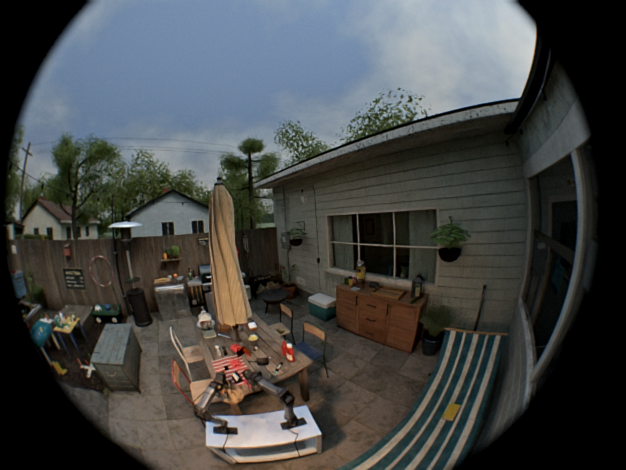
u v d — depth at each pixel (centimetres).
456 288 179.4
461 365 87.5
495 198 140.8
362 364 189.6
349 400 129.1
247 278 468.4
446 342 121.8
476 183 161.4
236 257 172.9
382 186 275.7
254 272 482.6
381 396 124.3
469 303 159.8
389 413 95.3
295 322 327.4
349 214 349.9
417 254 243.7
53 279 111.9
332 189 360.8
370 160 289.9
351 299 274.5
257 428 64.8
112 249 258.9
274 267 522.2
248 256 475.9
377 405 112.1
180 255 366.7
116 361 81.4
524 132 74.9
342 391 145.7
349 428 88.0
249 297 434.7
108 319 203.2
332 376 175.1
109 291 236.4
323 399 136.3
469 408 36.3
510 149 114.9
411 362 166.6
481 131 137.8
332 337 267.5
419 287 224.0
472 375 68.4
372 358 197.8
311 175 404.9
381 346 220.5
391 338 210.8
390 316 216.8
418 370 146.8
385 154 264.3
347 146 265.4
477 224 162.2
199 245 397.5
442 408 55.3
